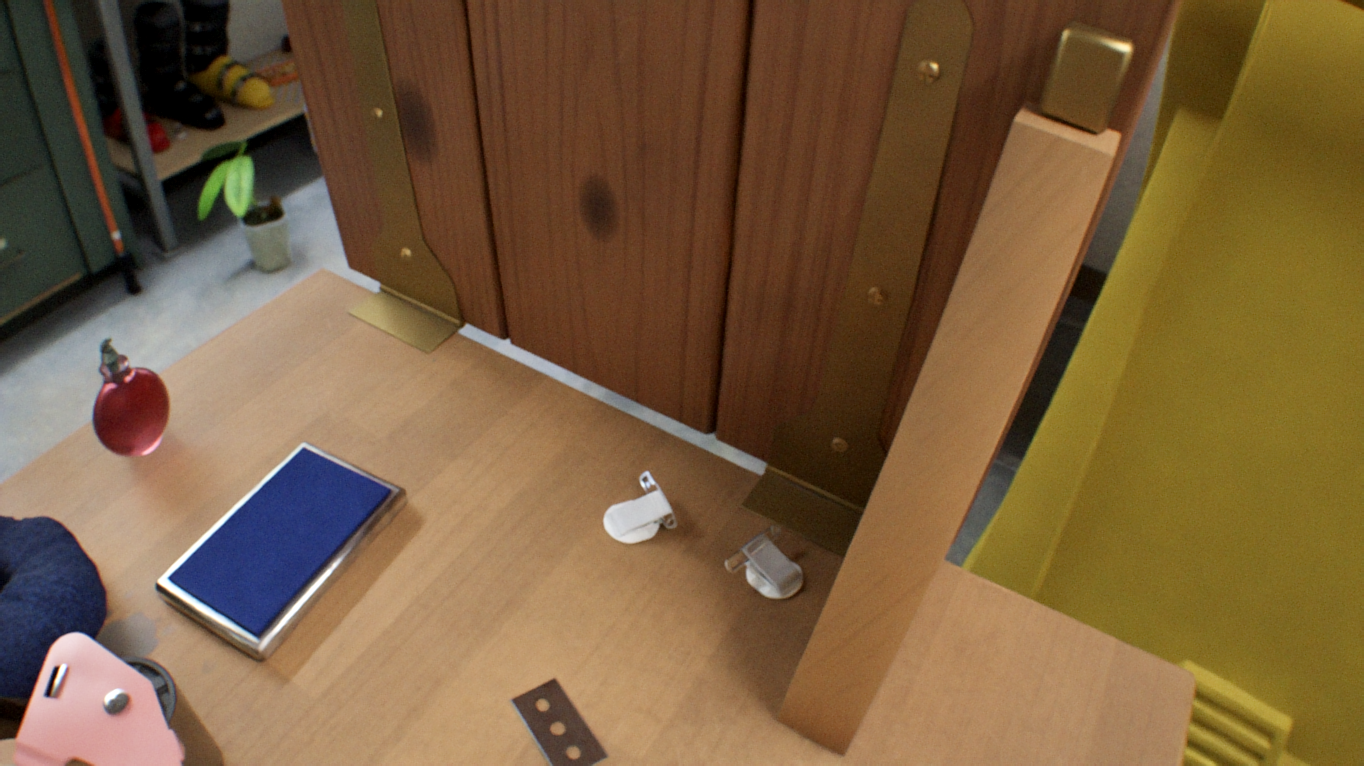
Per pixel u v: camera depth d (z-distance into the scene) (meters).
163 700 0.275
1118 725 0.361
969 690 0.372
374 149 0.464
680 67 0.331
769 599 0.403
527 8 0.350
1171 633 0.971
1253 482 0.812
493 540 0.414
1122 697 0.372
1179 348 0.800
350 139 0.472
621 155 0.377
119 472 0.419
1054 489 0.958
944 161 0.298
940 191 0.308
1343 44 0.574
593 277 0.439
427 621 0.376
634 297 0.433
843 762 0.343
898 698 0.367
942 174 0.303
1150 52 0.237
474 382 0.497
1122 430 0.887
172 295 2.044
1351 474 0.737
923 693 0.370
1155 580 0.951
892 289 0.346
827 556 0.425
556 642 0.375
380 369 0.498
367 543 0.398
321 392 0.479
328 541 0.387
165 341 1.911
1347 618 0.805
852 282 0.354
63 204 1.838
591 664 0.369
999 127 0.280
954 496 0.288
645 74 0.342
